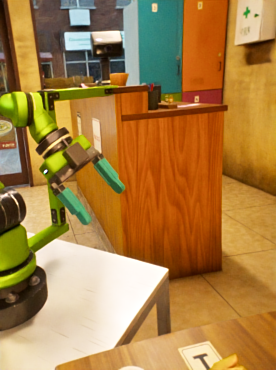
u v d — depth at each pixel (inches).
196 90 131.59
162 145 62.99
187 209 67.54
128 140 61.04
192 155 65.07
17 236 27.96
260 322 18.97
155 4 120.32
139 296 29.00
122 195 63.24
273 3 104.94
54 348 24.33
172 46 125.22
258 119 117.72
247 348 17.34
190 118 63.18
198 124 63.88
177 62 127.08
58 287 31.01
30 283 28.78
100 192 82.17
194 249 70.08
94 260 35.07
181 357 16.88
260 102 115.99
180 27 124.41
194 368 16.29
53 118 33.30
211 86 132.79
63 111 138.50
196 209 68.07
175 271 70.09
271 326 18.71
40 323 26.79
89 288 30.51
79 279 31.96
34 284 28.58
